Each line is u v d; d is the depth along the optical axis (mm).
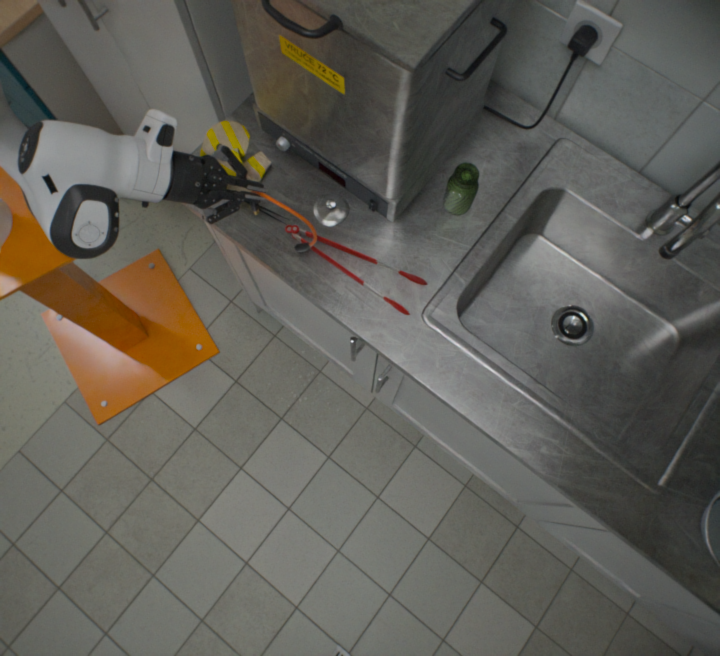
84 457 1818
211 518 1770
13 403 1864
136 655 1660
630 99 1008
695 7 815
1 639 1669
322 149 1016
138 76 1301
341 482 1807
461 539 1763
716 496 879
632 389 1164
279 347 1930
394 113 780
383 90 754
